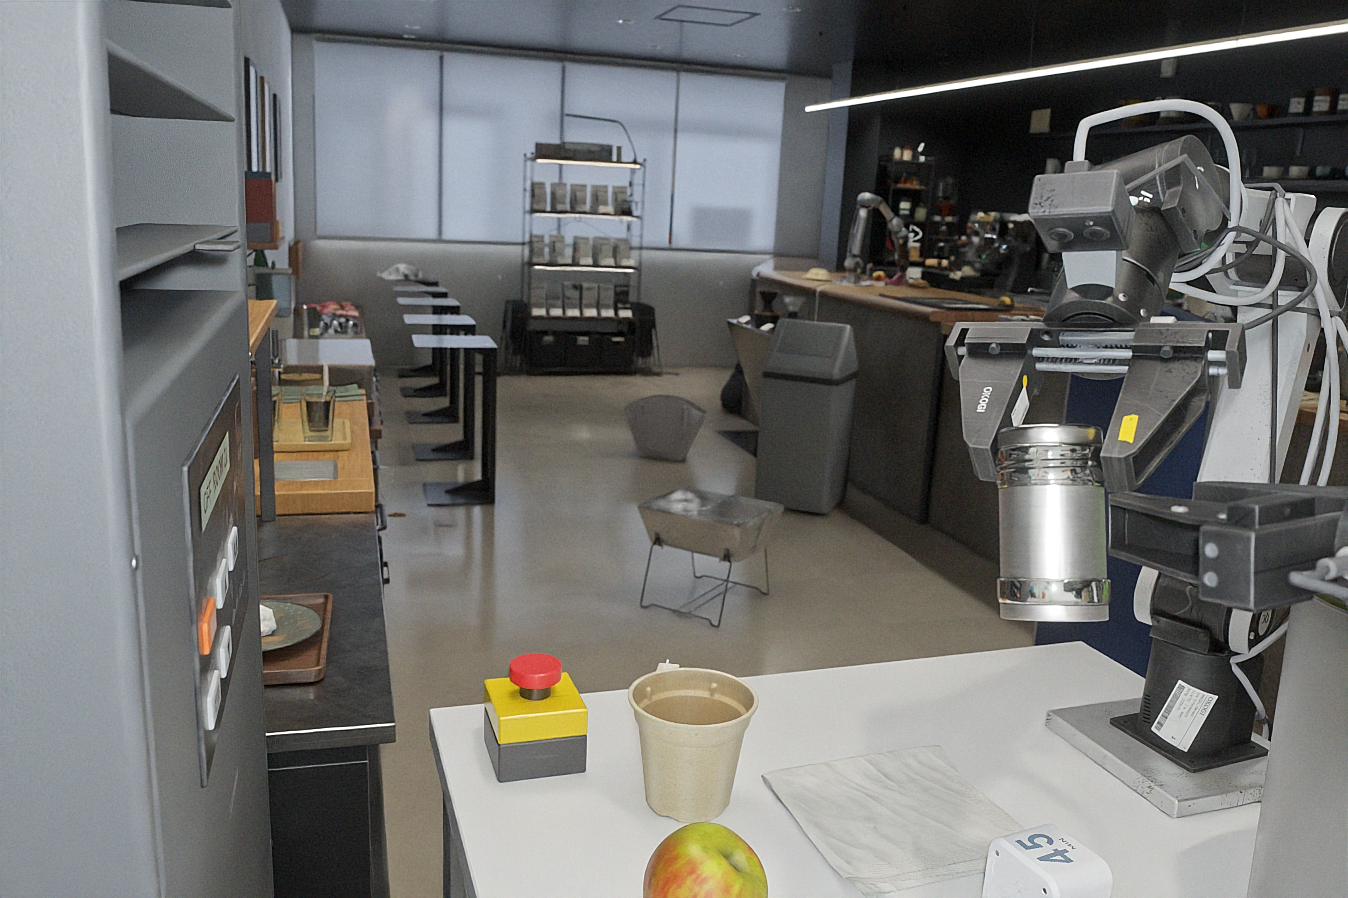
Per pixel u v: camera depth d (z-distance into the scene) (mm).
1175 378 515
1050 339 579
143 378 429
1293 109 5374
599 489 5093
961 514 4537
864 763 838
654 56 7982
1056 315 572
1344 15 4992
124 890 381
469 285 8324
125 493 355
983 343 579
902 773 833
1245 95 5866
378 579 1328
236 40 755
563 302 8217
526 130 8111
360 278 8081
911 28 6161
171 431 448
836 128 7871
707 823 645
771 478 4892
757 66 8250
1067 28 5850
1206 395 528
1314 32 3137
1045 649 1102
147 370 447
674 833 638
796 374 4752
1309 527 362
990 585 4039
